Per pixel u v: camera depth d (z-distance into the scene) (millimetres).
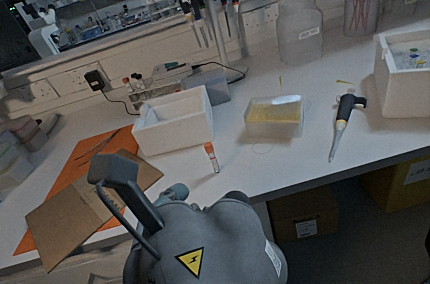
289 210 1167
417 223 1176
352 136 497
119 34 1008
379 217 1248
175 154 616
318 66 786
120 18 3613
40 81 987
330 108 592
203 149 601
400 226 1187
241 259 143
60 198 589
